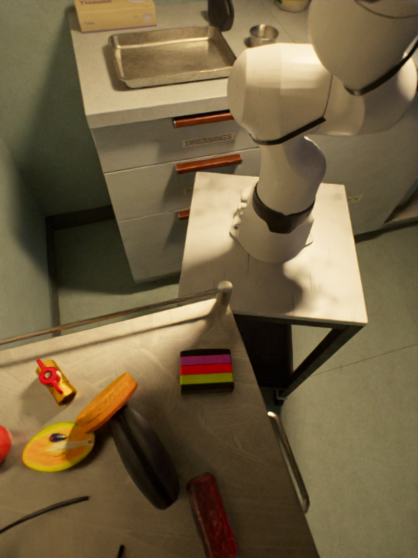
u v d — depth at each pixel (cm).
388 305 155.1
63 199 156.8
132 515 39.6
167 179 100.8
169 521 39.4
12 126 123.1
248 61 43.5
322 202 82.8
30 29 101.6
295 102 44.1
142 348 50.1
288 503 40.7
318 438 125.0
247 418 45.5
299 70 42.7
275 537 39.0
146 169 95.6
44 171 141.9
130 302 151.4
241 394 47.1
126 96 79.6
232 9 92.9
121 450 36.5
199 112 83.1
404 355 142.8
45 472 41.5
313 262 73.4
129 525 39.1
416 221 182.5
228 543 36.6
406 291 159.3
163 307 150.6
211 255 73.4
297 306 67.7
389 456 122.8
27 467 41.7
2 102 115.7
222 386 45.3
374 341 145.7
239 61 44.7
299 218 62.9
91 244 167.1
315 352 87.0
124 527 39.0
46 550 37.8
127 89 81.1
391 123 47.0
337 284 70.7
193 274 70.7
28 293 116.7
